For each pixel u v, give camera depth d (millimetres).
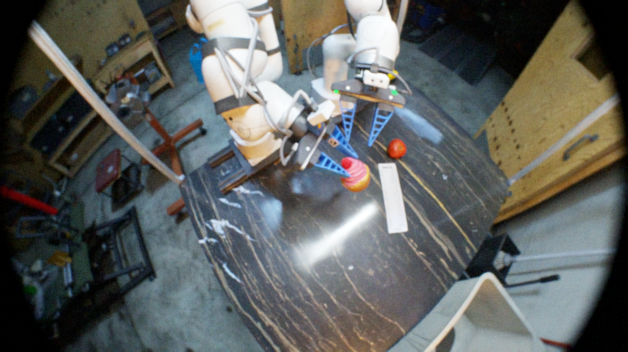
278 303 452
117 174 1141
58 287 480
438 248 502
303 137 348
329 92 651
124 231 1272
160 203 1420
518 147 860
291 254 519
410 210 567
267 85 328
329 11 1637
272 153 636
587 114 299
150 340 823
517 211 792
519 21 2676
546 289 358
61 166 1358
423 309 417
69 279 532
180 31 3621
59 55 125
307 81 2075
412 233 532
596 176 338
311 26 1717
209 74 240
